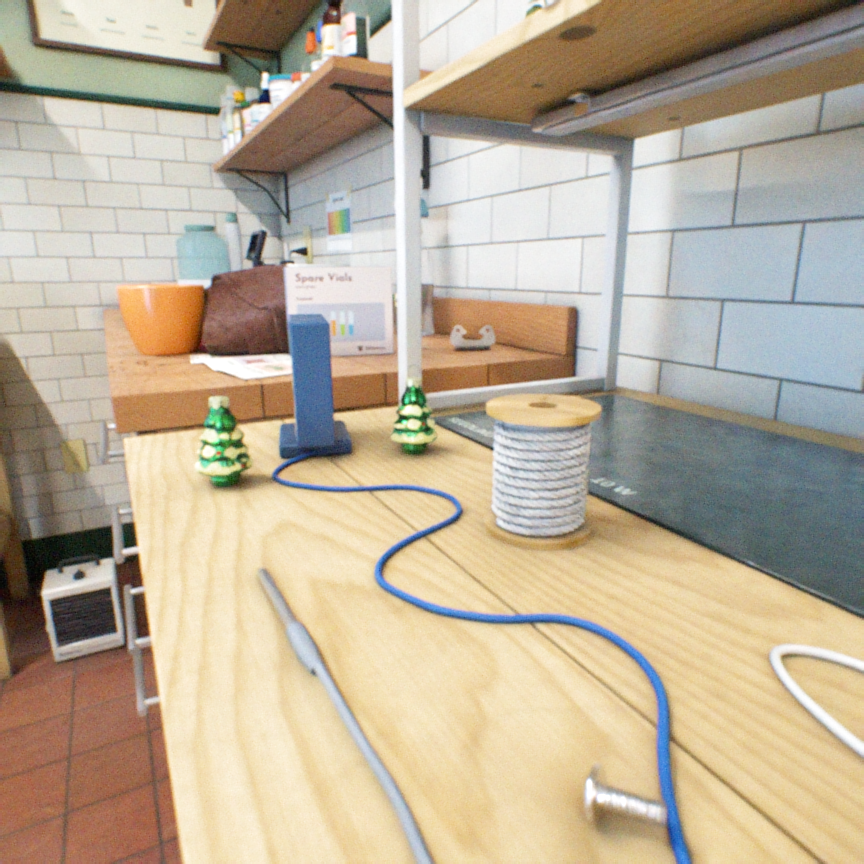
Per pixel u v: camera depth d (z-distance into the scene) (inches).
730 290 25.34
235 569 11.43
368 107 43.26
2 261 71.07
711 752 7.07
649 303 29.20
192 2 74.13
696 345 27.15
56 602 61.84
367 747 6.92
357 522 13.55
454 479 16.32
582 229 32.57
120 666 63.03
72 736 53.67
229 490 15.56
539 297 36.49
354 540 12.65
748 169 24.01
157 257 78.69
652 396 26.93
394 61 20.60
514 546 12.33
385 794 6.51
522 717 7.63
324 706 7.83
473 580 11.00
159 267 79.01
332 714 7.69
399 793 6.36
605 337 27.57
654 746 7.16
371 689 8.15
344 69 38.70
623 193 25.89
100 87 71.86
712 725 7.48
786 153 22.63
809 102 21.70
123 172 74.77
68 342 76.07
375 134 53.98
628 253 29.96
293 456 18.14
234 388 25.68
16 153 69.44
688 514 13.64
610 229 26.49
